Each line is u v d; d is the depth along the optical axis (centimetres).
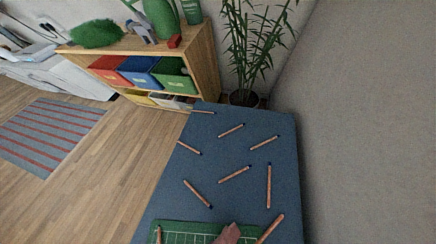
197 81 50.3
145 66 76.6
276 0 41.6
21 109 136.1
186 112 90.1
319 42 32.7
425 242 10.0
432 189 10.1
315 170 24.8
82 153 90.8
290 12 43.5
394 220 12.0
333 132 21.9
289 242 21.0
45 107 130.7
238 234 19.9
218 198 26.0
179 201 26.8
